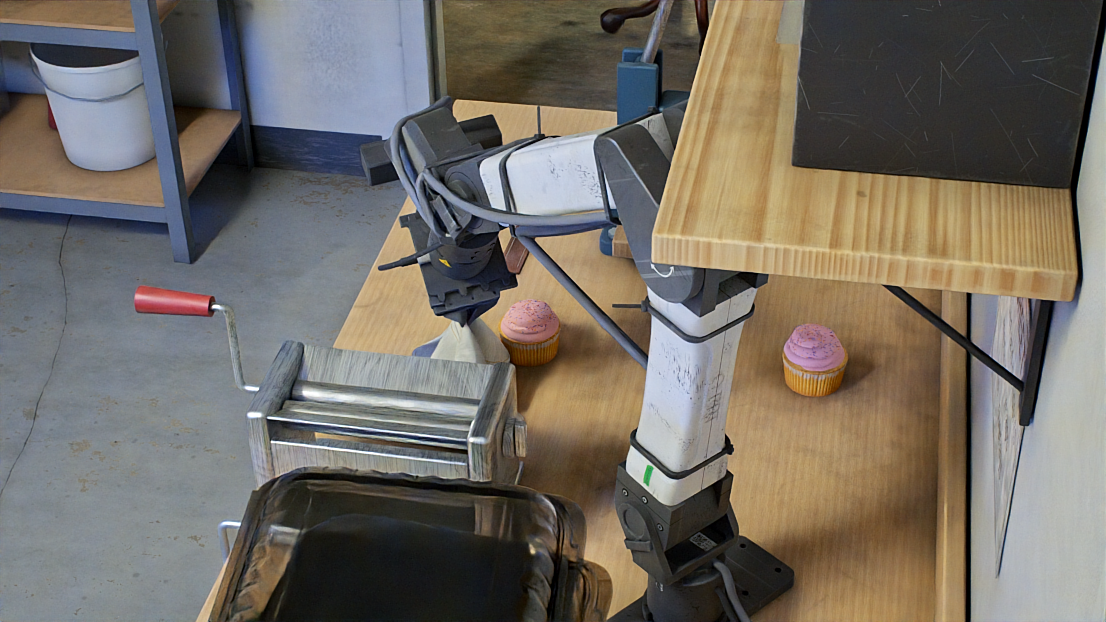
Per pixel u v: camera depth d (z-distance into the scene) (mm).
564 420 1651
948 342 1622
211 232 3614
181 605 2728
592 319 1784
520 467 1578
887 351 1728
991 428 1323
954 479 1464
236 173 3808
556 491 1568
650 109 1247
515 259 1872
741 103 1031
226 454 3027
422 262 1536
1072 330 905
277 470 1483
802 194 946
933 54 914
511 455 1473
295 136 3766
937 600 1406
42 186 3508
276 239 3587
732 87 1048
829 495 1556
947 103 928
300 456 1468
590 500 1557
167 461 3015
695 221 926
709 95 1040
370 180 1542
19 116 3750
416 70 3602
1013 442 1127
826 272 909
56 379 3214
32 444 3061
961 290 899
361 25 3581
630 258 1874
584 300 1355
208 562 2806
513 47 4273
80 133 3495
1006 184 950
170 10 3296
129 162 3548
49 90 3434
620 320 1781
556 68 4178
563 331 1768
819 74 934
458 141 1448
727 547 1392
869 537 1510
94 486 2965
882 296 1806
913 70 921
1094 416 798
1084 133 936
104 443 3059
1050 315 1011
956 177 952
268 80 3702
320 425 1481
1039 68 906
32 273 3504
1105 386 773
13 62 3808
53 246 3584
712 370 1257
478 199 1376
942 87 924
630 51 1803
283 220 3646
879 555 1491
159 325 3347
